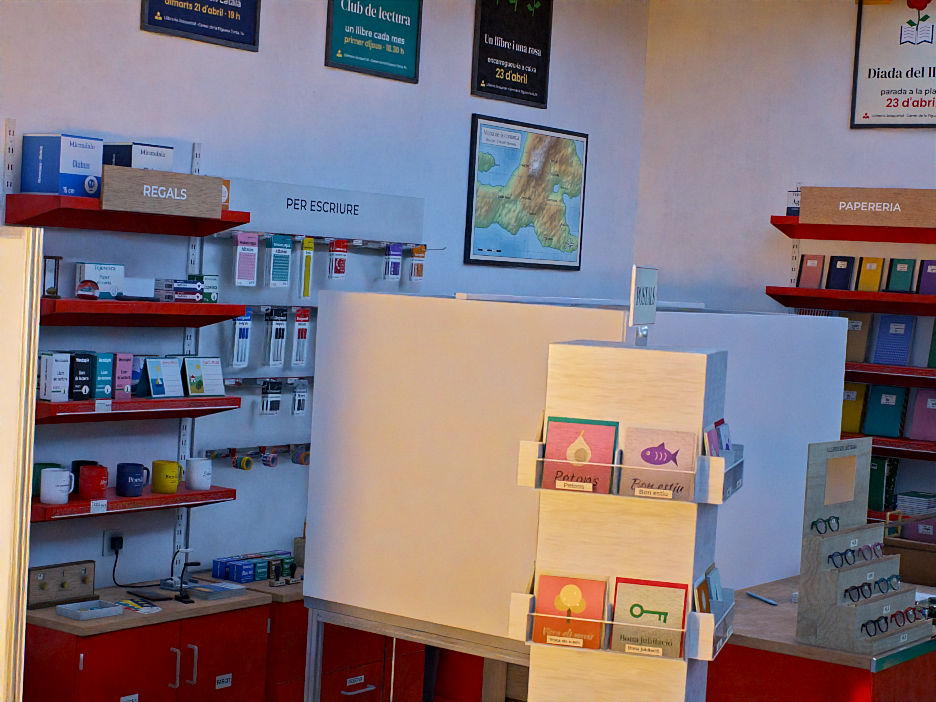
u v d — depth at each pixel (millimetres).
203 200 5522
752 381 4834
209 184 5538
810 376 5114
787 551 5081
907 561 5017
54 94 5344
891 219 7206
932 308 7366
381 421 4753
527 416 4464
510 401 4496
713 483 3365
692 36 8026
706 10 7983
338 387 4844
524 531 4472
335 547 4854
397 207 6715
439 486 4635
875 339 7528
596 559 3431
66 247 5427
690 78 8033
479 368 4554
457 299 4597
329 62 6329
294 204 6237
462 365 4587
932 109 7362
